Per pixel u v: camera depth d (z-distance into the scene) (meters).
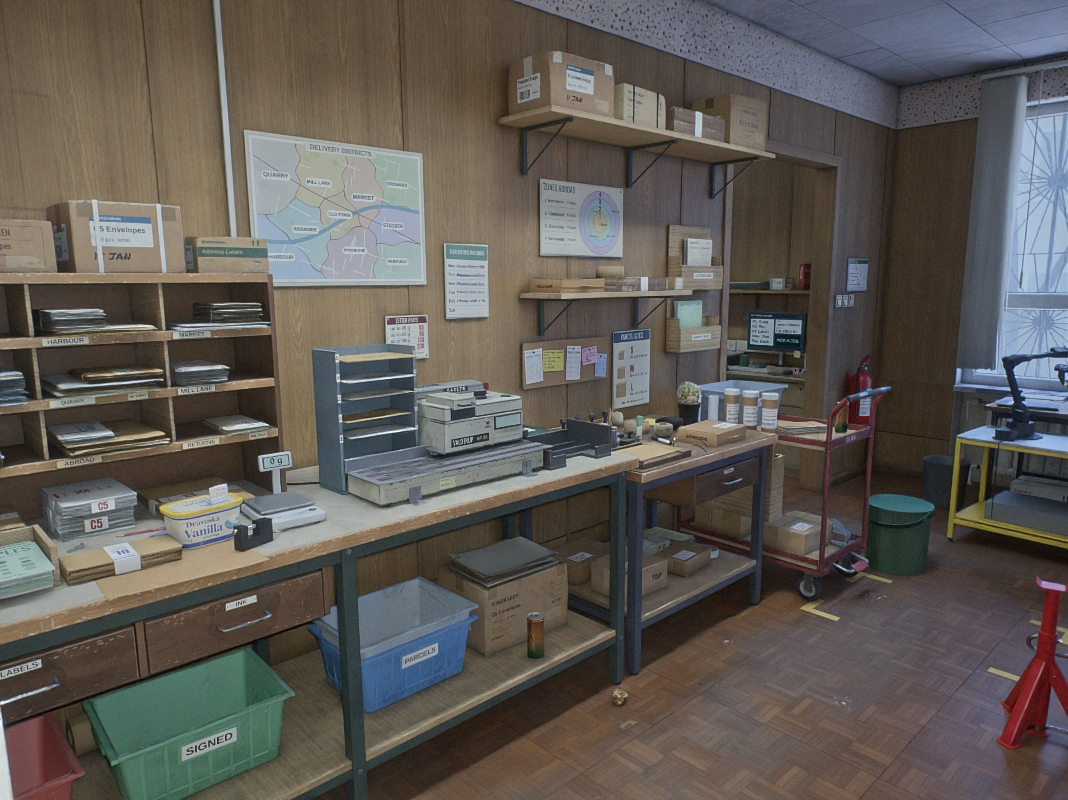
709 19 3.655
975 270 4.928
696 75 3.657
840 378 5.180
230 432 1.972
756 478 3.229
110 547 1.624
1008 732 2.340
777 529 3.511
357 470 2.104
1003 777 2.186
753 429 3.359
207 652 1.639
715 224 3.919
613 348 3.454
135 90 1.988
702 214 3.828
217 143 2.149
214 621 1.641
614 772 2.222
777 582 3.608
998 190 4.791
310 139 2.329
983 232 4.882
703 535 3.748
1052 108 4.732
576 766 2.251
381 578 2.722
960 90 4.982
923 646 2.968
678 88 3.572
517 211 2.963
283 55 2.250
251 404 2.191
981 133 4.825
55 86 1.866
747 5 3.671
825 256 4.884
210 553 1.677
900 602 3.374
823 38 4.187
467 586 2.511
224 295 2.199
